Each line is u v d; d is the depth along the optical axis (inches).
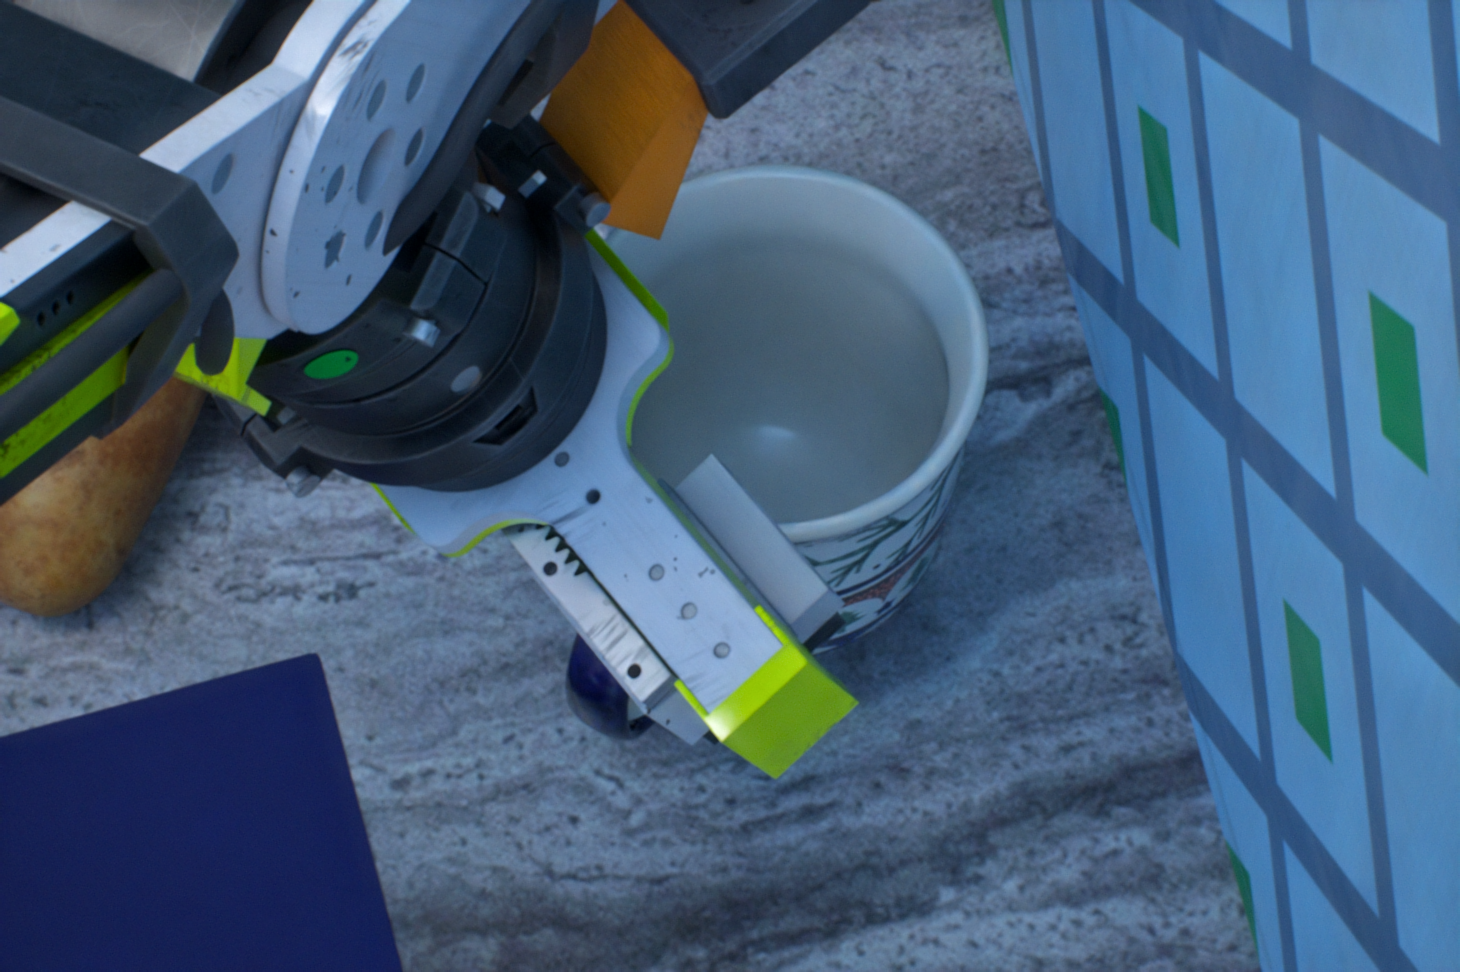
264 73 21.23
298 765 33.40
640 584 27.11
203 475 34.78
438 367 25.66
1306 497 27.79
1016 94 36.64
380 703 33.69
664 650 26.91
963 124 36.48
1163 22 29.75
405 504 27.90
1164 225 31.02
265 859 32.99
